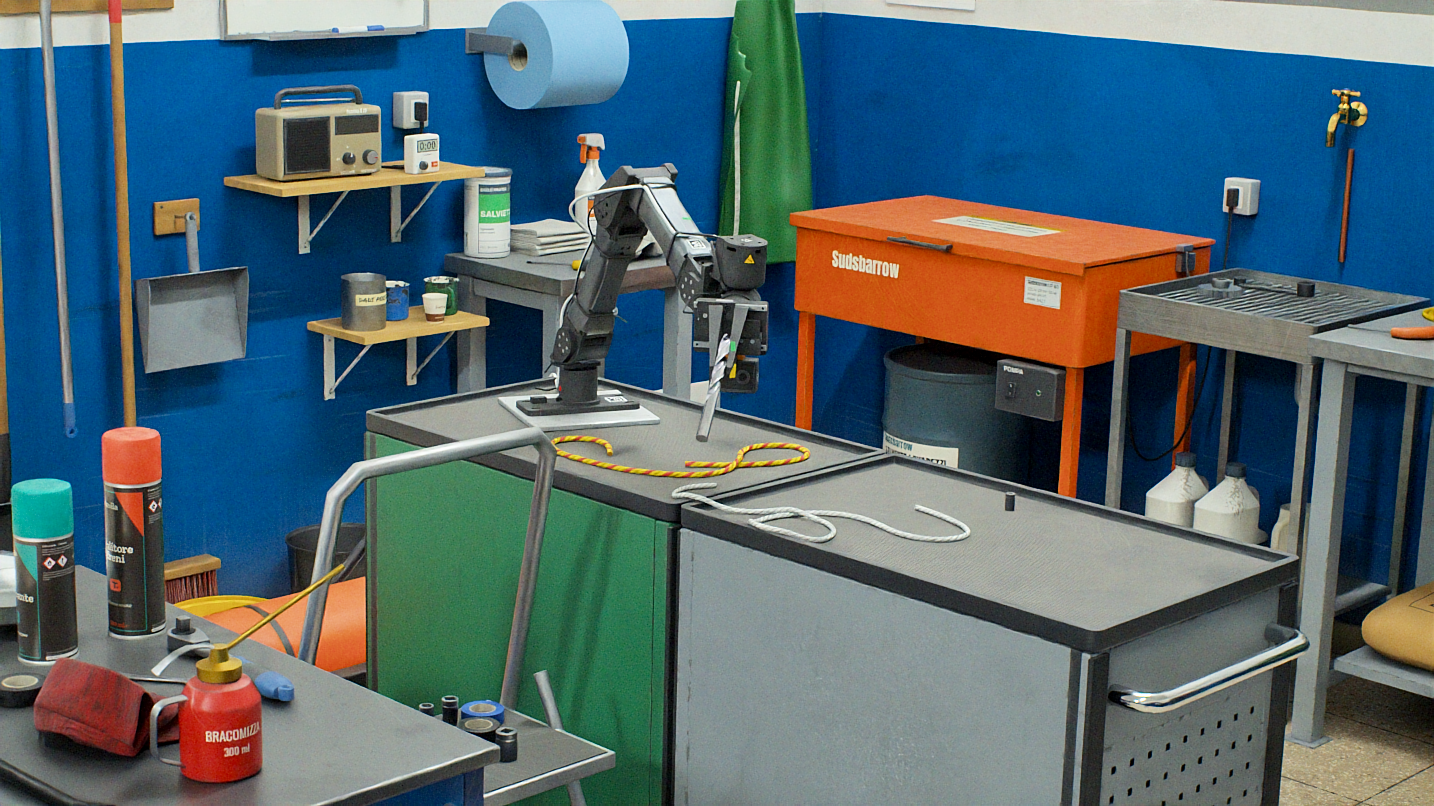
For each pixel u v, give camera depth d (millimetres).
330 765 2328
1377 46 5250
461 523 3512
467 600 3529
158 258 5045
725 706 3160
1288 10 5395
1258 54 5467
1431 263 5234
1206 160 5608
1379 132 5277
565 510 3336
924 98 6193
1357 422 5424
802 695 3052
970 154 6112
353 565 4373
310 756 2349
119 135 4854
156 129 4984
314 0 5199
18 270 4813
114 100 4838
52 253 4861
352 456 5520
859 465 3413
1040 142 5947
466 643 3546
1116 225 5727
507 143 5685
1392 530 5401
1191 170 5642
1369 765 4858
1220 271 5474
